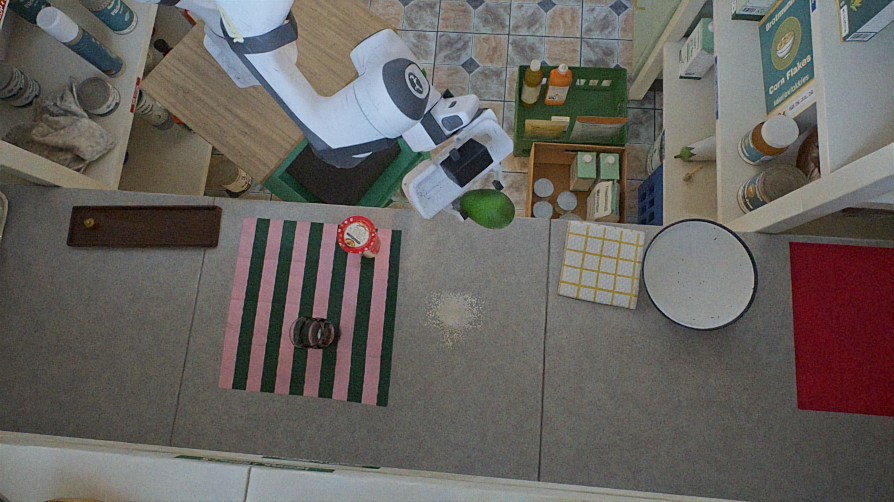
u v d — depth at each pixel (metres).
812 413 0.922
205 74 1.149
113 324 1.010
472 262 1.004
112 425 0.971
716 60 1.227
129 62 1.285
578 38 2.080
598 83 1.974
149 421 0.970
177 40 1.702
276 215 1.041
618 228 0.995
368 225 0.913
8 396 0.991
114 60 1.242
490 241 1.011
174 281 1.022
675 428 0.927
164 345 0.997
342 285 1.005
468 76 2.067
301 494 0.444
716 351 0.951
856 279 0.965
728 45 1.224
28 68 1.294
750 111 1.189
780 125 1.061
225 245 1.033
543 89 2.035
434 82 2.068
